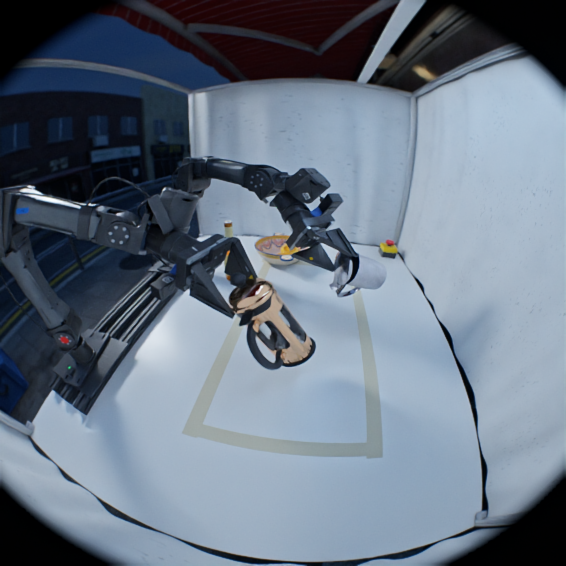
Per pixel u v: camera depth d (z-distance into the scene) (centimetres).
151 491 17.6
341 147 77.9
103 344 41.9
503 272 30.8
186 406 35.6
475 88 19.6
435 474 18.9
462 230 46.9
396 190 85.4
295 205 42.2
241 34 62.7
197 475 22.8
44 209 18.4
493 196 31.3
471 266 43.0
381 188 86.5
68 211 21.2
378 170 81.1
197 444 28.5
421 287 127.8
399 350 47.9
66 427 22.9
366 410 35.0
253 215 106.3
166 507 15.3
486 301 36.2
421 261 74.0
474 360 36.3
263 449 28.8
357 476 22.7
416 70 71.7
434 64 49.6
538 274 20.2
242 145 84.2
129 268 222.7
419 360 44.4
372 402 36.4
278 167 88.0
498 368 27.6
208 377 42.4
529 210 20.9
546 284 18.1
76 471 14.7
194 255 29.1
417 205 76.5
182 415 33.6
